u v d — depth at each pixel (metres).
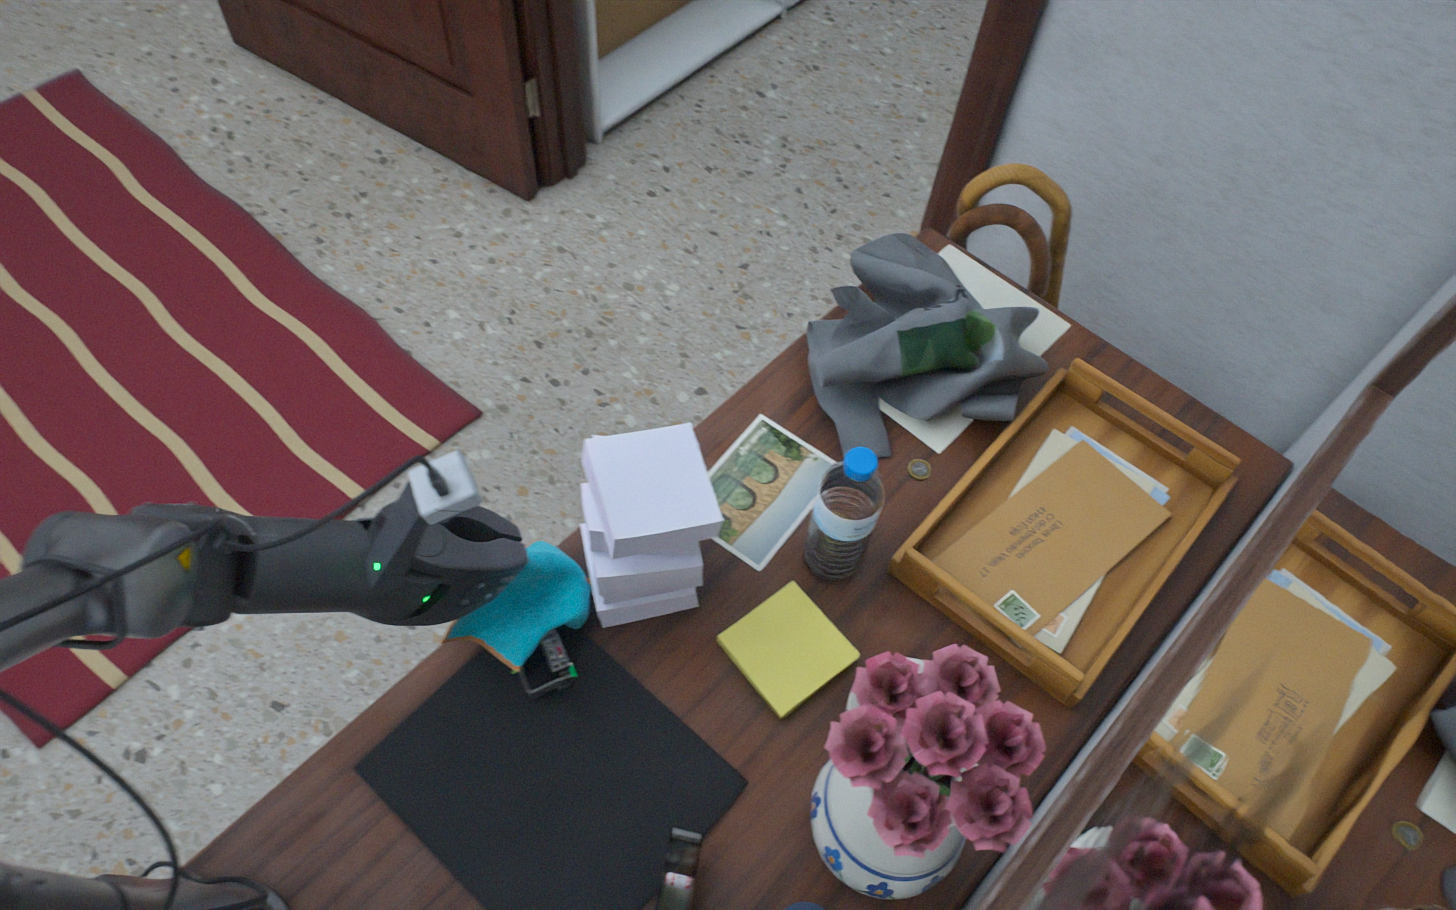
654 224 2.305
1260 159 1.168
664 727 0.895
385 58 2.232
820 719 0.909
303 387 2.030
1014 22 1.264
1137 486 1.033
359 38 2.245
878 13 2.720
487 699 0.902
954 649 0.583
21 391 2.000
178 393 2.012
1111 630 0.959
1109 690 0.935
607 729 0.893
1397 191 1.088
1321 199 1.147
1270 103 1.122
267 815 0.850
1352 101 1.064
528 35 2.027
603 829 0.850
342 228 2.258
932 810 0.539
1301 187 1.155
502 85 2.072
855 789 0.709
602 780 0.870
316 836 0.843
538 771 0.872
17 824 1.601
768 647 0.925
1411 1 0.981
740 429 1.065
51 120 2.374
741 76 2.572
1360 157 1.092
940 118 2.521
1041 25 1.255
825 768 0.771
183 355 2.059
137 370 2.036
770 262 2.262
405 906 0.819
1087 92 1.267
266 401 2.011
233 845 0.837
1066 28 1.234
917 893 0.744
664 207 2.333
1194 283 1.327
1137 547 1.005
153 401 2.001
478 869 0.831
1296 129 1.120
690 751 0.886
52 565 0.540
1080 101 1.281
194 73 2.491
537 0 1.979
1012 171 1.187
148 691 1.715
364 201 2.302
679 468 0.828
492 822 0.850
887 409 1.085
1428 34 0.987
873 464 0.838
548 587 0.909
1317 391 1.299
